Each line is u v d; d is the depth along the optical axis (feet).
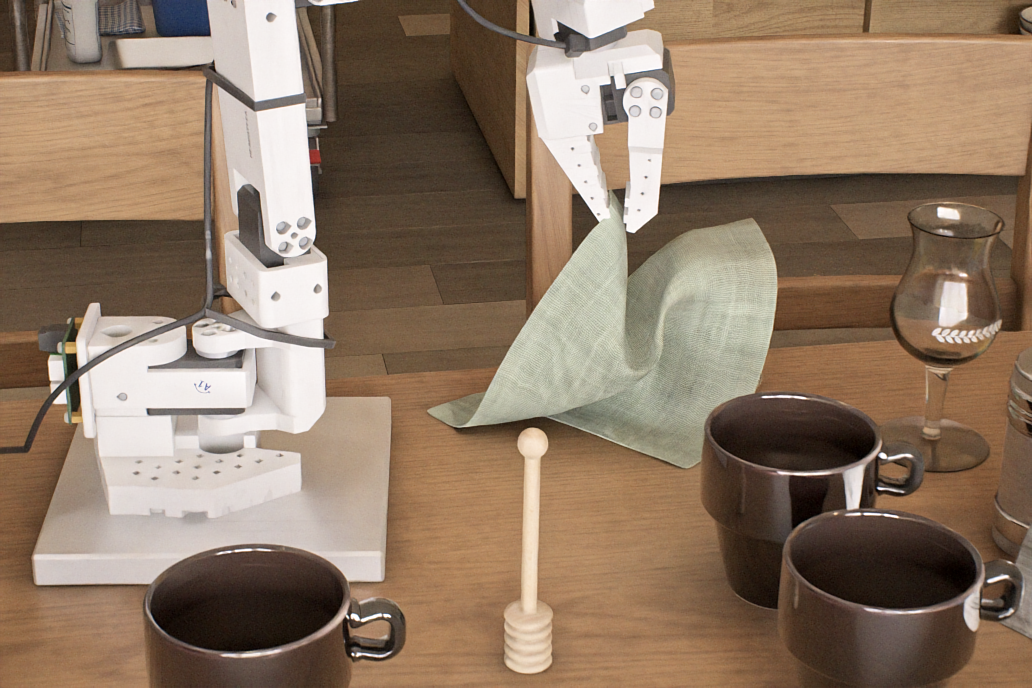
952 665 2.519
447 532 3.119
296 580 2.585
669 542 3.099
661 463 3.329
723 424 2.962
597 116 3.198
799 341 9.346
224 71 2.966
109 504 3.045
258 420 3.127
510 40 10.653
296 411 3.114
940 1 11.682
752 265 3.329
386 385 3.581
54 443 3.369
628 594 2.963
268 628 2.611
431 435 3.410
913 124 4.813
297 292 3.016
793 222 10.701
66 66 11.118
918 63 4.749
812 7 10.790
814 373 3.644
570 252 4.708
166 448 3.112
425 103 12.439
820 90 4.762
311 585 2.574
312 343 3.059
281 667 2.377
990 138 4.823
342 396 3.539
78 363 3.016
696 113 4.726
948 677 2.525
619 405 3.487
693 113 4.724
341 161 11.479
